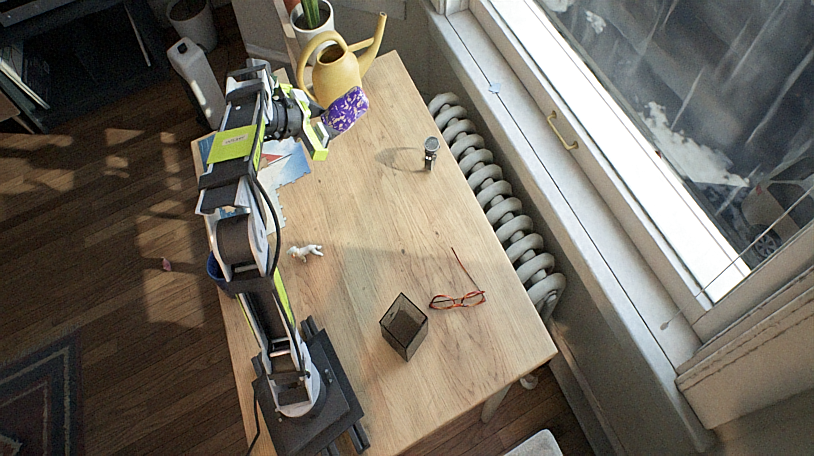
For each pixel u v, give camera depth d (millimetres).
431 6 1628
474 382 933
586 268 1144
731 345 802
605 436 1419
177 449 1610
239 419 1647
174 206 2104
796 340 676
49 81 2413
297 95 929
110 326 1845
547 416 1587
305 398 801
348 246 1097
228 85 769
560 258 1361
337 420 877
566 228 1184
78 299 1911
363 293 1039
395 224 1118
